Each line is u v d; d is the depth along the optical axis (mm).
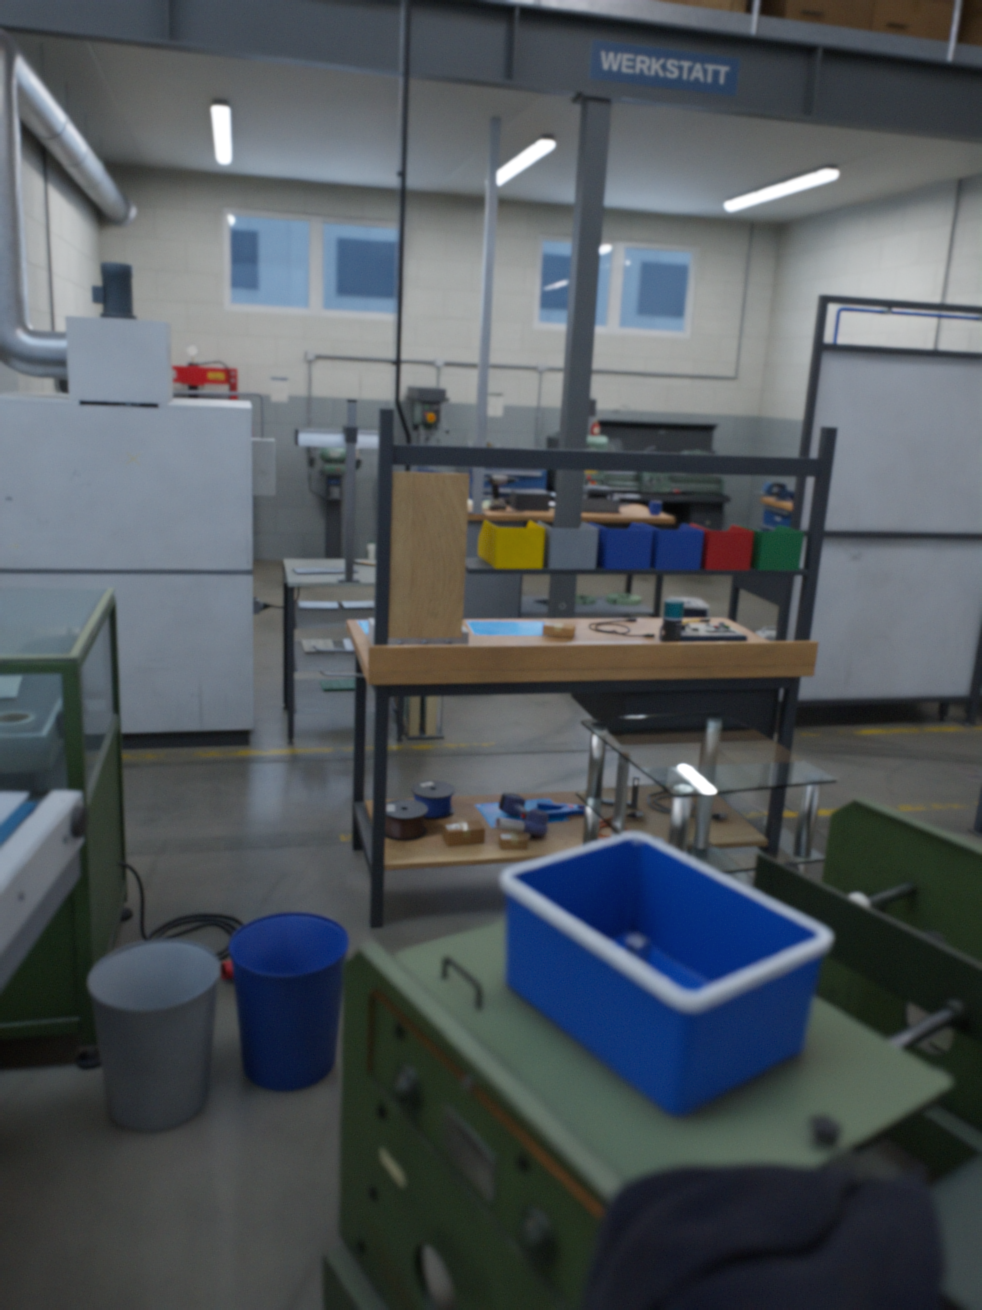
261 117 6632
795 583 5335
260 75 5667
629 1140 1347
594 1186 1251
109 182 7208
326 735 5107
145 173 8589
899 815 2392
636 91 5846
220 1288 2030
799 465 3287
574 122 6356
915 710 5993
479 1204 1487
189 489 4543
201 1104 2505
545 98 5844
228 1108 2521
